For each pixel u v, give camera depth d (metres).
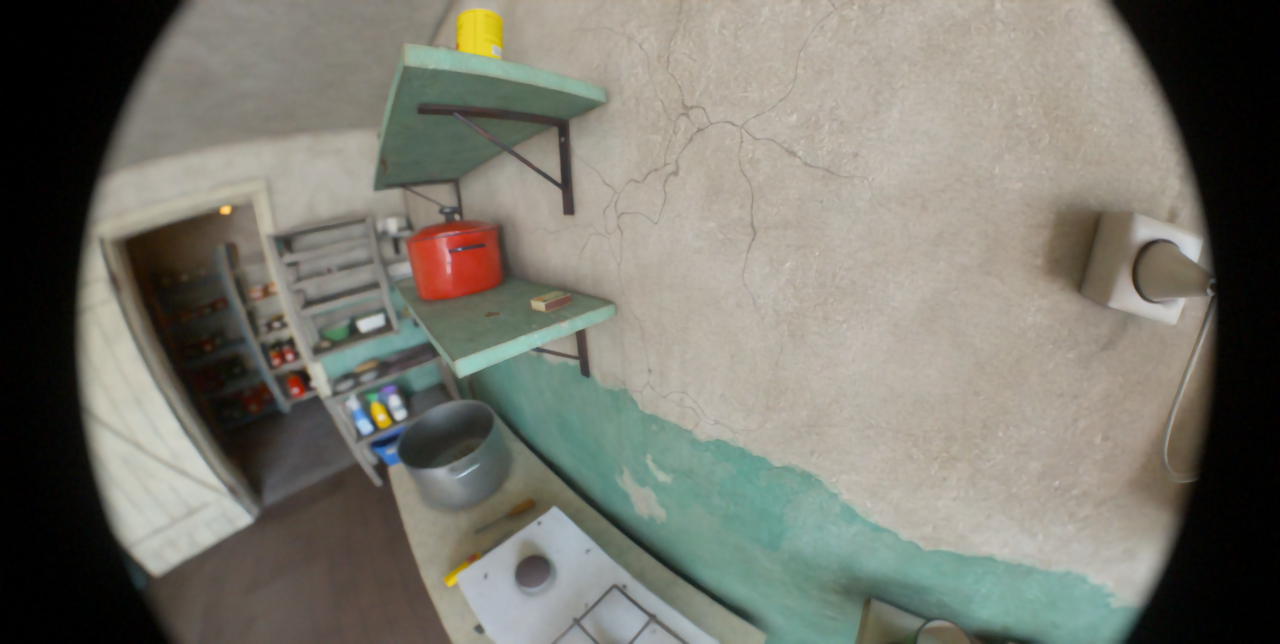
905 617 0.236
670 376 0.410
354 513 1.208
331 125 0.976
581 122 0.364
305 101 0.683
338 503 1.237
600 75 0.315
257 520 0.930
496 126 0.357
